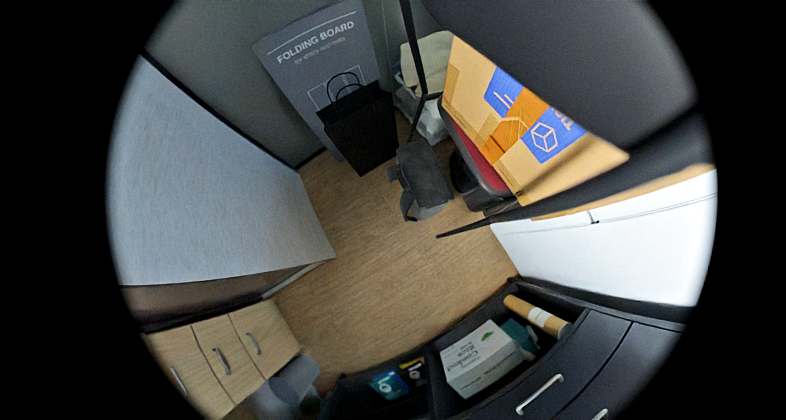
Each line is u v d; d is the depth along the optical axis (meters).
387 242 0.791
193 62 0.171
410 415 0.395
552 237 0.406
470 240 0.790
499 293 0.661
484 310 0.631
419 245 0.787
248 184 0.413
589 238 0.277
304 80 0.442
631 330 0.112
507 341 0.430
